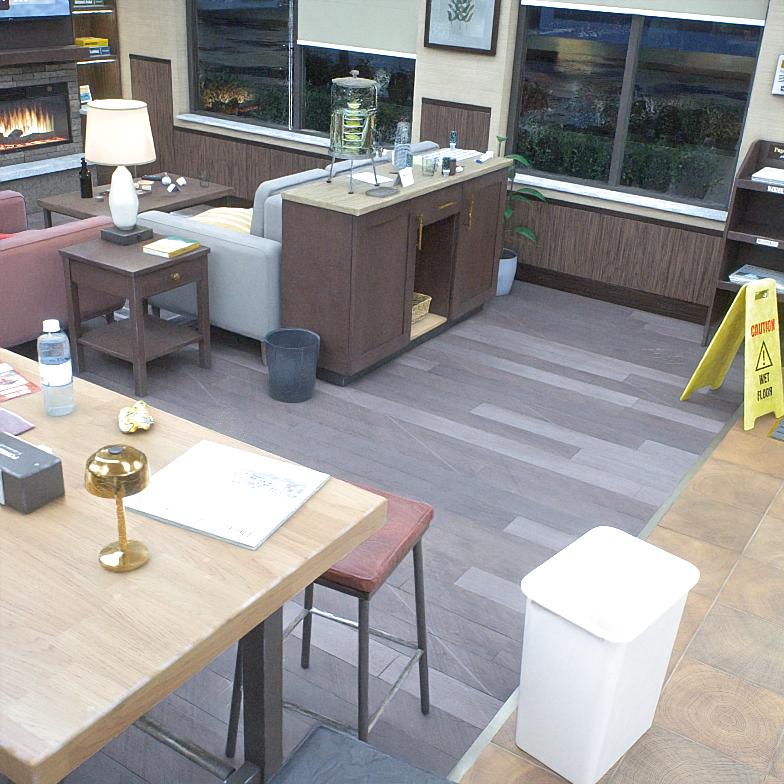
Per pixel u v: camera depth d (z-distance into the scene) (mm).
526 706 2409
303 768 1547
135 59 7104
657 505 3612
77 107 6966
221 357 4649
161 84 7038
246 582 1554
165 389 4297
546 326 5256
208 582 1549
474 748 2474
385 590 3057
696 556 3319
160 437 1979
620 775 2420
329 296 4242
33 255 4228
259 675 1949
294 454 3823
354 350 4292
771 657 2859
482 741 2498
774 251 5049
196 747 2098
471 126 5780
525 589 2269
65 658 1373
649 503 3622
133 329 4083
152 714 2525
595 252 5614
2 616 1448
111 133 4042
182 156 7158
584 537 2482
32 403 2088
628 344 5077
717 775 2436
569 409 4325
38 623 1438
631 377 4686
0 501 1717
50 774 1227
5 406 2069
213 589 1533
